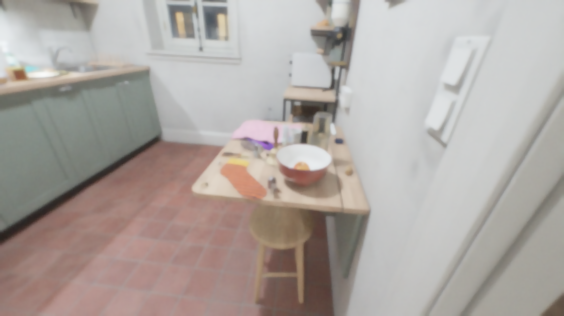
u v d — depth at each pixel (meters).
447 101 0.355
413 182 0.465
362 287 0.731
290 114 2.527
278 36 2.225
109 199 1.839
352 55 1.257
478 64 0.305
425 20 0.475
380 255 0.605
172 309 1.123
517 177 0.245
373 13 0.893
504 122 0.248
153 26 2.392
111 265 1.320
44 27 1.986
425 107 0.444
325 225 1.687
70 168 1.755
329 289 1.250
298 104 2.516
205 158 2.533
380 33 0.779
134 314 1.095
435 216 0.356
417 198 0.444
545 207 0.254
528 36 0.229
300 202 0.727
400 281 0.450
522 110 0.231
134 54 2.447
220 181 0.814
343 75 1.516
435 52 0.426
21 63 1.787
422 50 0.476
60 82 1.603
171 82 2.548
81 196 1.857
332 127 1.328
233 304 1.157
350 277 0.888
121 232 1.540
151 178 2.135
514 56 0.243
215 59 2.372
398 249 0.505
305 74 1.856
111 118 2.097
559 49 0.203
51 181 1.636
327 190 0.792
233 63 2.385
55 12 2.060
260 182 0.819
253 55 2.329
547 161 0.234
